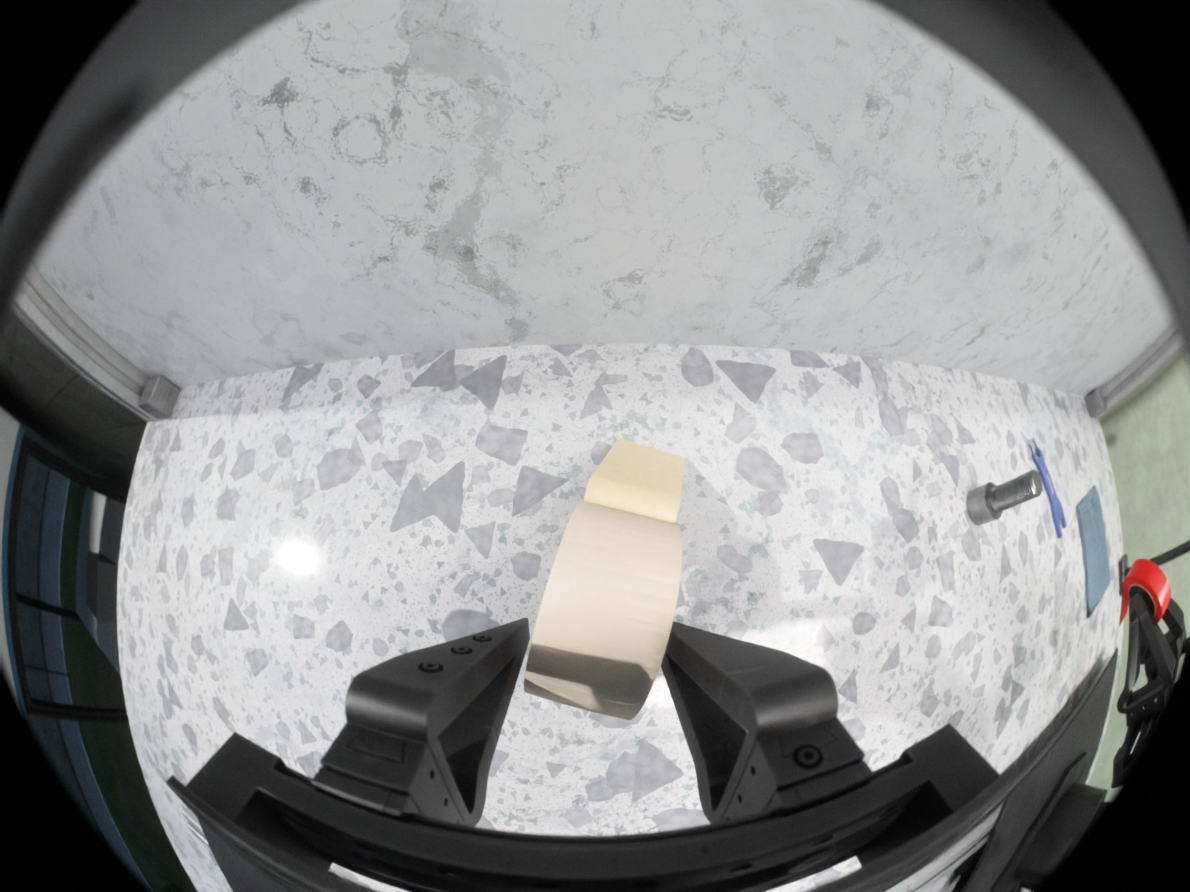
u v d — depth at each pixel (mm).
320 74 65
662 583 107
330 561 183
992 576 164
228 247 123
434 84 84
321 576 179
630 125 106
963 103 53
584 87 92
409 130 100
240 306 167
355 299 184
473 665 76
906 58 50
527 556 187
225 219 107
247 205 106
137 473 202
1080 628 114
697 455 208
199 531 185
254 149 82
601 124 106
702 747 75
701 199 136
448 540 190
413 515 195
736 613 173
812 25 55
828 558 182
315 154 97
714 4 57
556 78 88
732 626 170
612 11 64
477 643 92
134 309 127
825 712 51
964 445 206
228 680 143
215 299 154
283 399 228
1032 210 76
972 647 146
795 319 207
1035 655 125
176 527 184
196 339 183
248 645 156
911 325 195
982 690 129
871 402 221
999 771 85
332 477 204
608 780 139
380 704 53
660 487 161
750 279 180
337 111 83
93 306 96
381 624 170
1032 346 179
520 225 151
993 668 134
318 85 69
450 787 53
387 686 56
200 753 106
